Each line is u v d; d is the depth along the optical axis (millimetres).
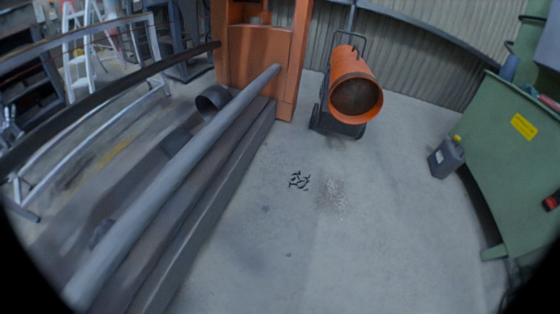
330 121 791
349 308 162
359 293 205
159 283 107
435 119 1199
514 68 281
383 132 991
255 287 235
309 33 1672
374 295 186
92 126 557
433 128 1059
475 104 544
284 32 664
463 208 376
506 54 729
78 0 1108
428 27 1018
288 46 694
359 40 1533
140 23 1489
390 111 1258
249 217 465
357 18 1404
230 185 466
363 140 911
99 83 1004
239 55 800
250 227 429
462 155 475
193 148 268
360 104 593
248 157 603
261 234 411
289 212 504
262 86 567
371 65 1625
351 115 686
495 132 353
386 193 573
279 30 667
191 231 257
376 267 280
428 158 730
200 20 1990
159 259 157
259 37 712
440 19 1042
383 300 159
